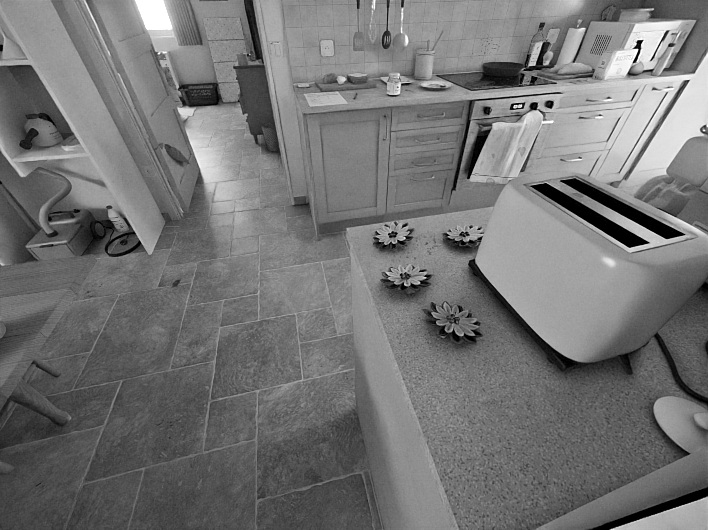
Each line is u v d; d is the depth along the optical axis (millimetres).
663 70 2143
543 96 1876
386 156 1935
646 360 470
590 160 2348
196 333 1630
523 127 1910
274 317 1705
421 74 2070
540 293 450
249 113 3544
